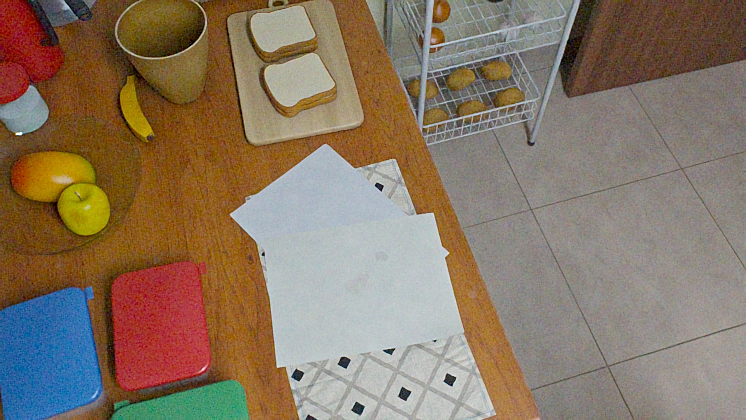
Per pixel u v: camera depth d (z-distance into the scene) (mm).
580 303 1877
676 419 1719
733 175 2085
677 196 2048
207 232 1125
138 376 934
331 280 1078
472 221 2008
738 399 1743
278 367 1009
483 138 2159
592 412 1729
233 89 1278
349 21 1364
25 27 1188
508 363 1012
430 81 2054
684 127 2177
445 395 987
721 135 2161
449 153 2131
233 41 1320
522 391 991
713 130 2171
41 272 1090
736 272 1922
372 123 1236
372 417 972
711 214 2017
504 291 1896
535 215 2017
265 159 1198
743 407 1733
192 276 1009
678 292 1892
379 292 1067
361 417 972
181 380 940
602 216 2015
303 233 1120
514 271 1927
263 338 1033
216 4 1390
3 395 921
